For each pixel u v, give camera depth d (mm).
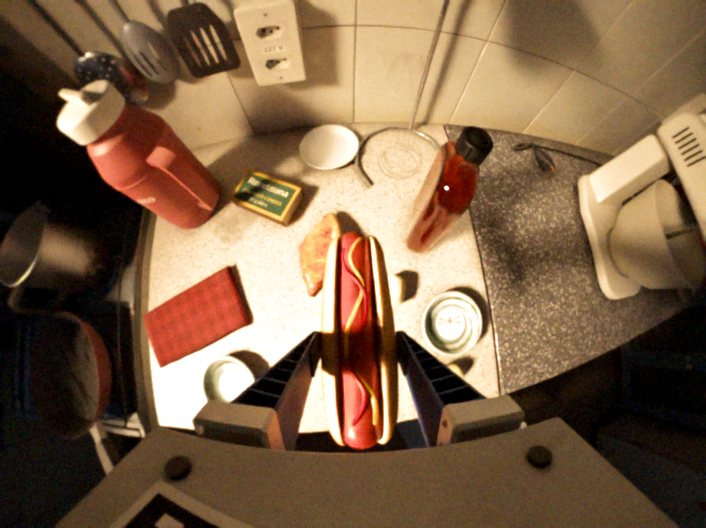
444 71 314
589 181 431
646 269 291
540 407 1176
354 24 225
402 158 414
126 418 266
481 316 344
